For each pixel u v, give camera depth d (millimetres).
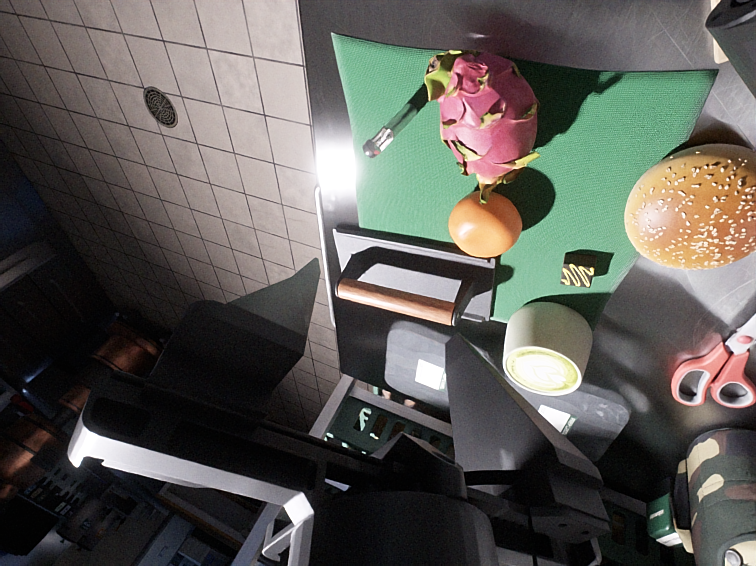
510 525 145
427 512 98
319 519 102
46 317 3009
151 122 1890
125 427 98
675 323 428
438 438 781
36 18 1755
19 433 2698
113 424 97
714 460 475
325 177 488
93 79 1858
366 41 365
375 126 416
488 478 150
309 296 133
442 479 107
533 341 435
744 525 411
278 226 2013
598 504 148
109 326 3279
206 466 97
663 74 296
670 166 306
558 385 459
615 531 716
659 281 404
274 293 119
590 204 380
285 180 1791
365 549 92
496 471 150
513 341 455
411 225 482
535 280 462
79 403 2979
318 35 380
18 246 2687
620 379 511
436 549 93
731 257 318
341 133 439
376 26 354
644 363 479
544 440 148
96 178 2386
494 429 167
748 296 379
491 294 494
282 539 114
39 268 2866
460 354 198
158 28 1540
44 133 2297
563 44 310
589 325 473
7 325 2784
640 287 417
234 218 2111
